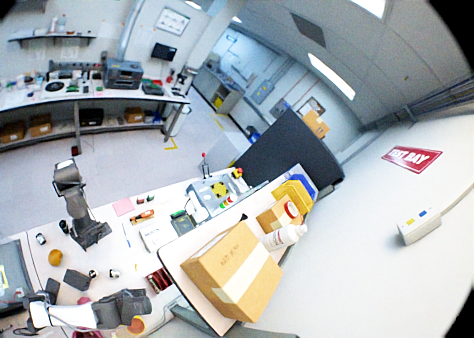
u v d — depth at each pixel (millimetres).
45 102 671
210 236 441
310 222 837
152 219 854
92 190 1401
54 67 788
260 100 3903
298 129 1180
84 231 304
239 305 242
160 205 939
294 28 1410
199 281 301
